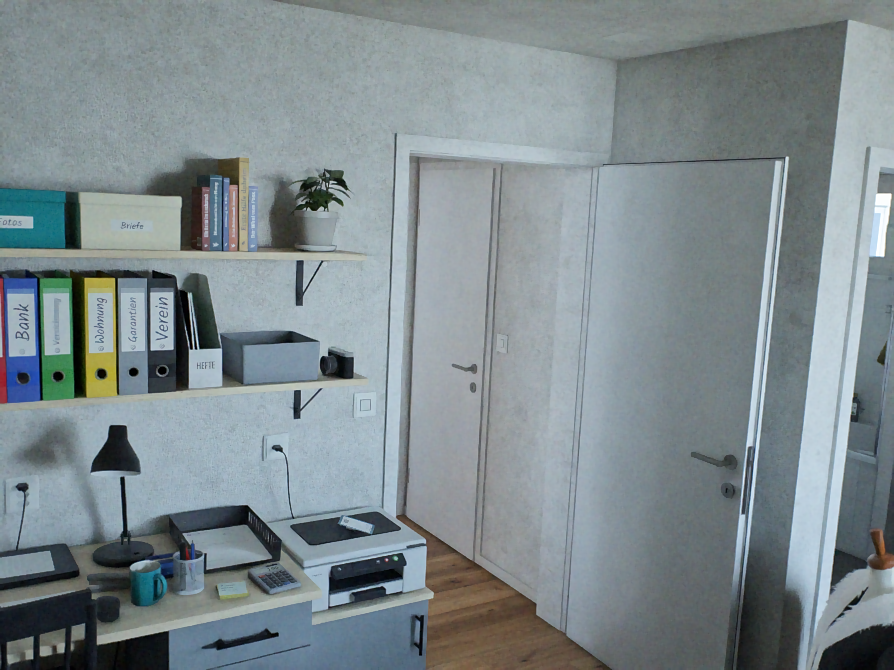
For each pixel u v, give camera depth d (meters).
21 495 2.510
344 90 2.840
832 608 2.543
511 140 3.214
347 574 2.623
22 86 2.352
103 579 2.301
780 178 2.686
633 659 3.323
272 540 2.615
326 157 2.843
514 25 2.862
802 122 2.718
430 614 3.851
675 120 3.171
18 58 2.337
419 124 3.003
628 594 3.335
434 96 3.017
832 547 2.919
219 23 2.599
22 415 2.479
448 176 4.493
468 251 4.357
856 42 2.605
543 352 3.905
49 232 2.234
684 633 3.079
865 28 2.618
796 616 2.900
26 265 2.425
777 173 2.678
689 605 3.052
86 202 2.265
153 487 2.710
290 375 2.597
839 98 2.606
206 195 2.426
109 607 2.166
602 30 2.876
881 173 5.322
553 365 3.718
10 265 2.404
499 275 4.178
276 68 2.710
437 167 4.613
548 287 3.855
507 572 4.207
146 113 2.530
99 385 2.285
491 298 4.224
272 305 2.823
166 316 2.349
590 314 3.479
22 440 2.489
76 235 2.339
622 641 3.376
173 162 2.591
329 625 2.640
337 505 3.064
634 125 3.353
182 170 2.608
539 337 3.926
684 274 3.019
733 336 2.836
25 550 2.500
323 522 2.889
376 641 2.740
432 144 3.028
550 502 3.774
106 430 2.608
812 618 2.944
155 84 2.530
